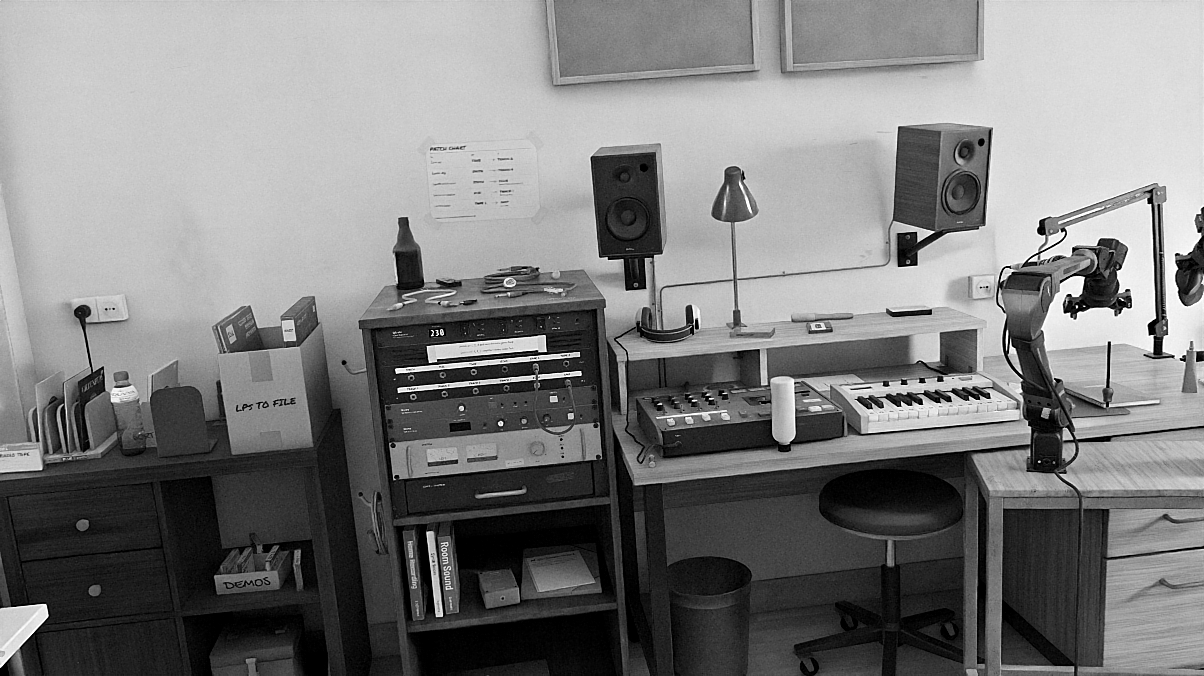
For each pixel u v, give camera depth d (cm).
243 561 253.7
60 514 236.7
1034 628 272.5
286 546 280.2
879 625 264.3
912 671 266.3
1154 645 239.8
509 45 266.4
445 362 224.4
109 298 264.4
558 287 245.7
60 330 267.9
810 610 303.8
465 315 220.9
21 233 262.1
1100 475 206.4
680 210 279.9
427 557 275.5
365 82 264.2
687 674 266.6
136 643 244.8
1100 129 288.6
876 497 252.7
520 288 248.6
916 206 266.5
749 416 227.6
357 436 282.2
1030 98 284.6
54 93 256.4
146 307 269.2
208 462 237.8
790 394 218.2
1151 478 202.7
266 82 261.5
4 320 255.4
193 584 255.0
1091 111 287.3
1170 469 206.9
